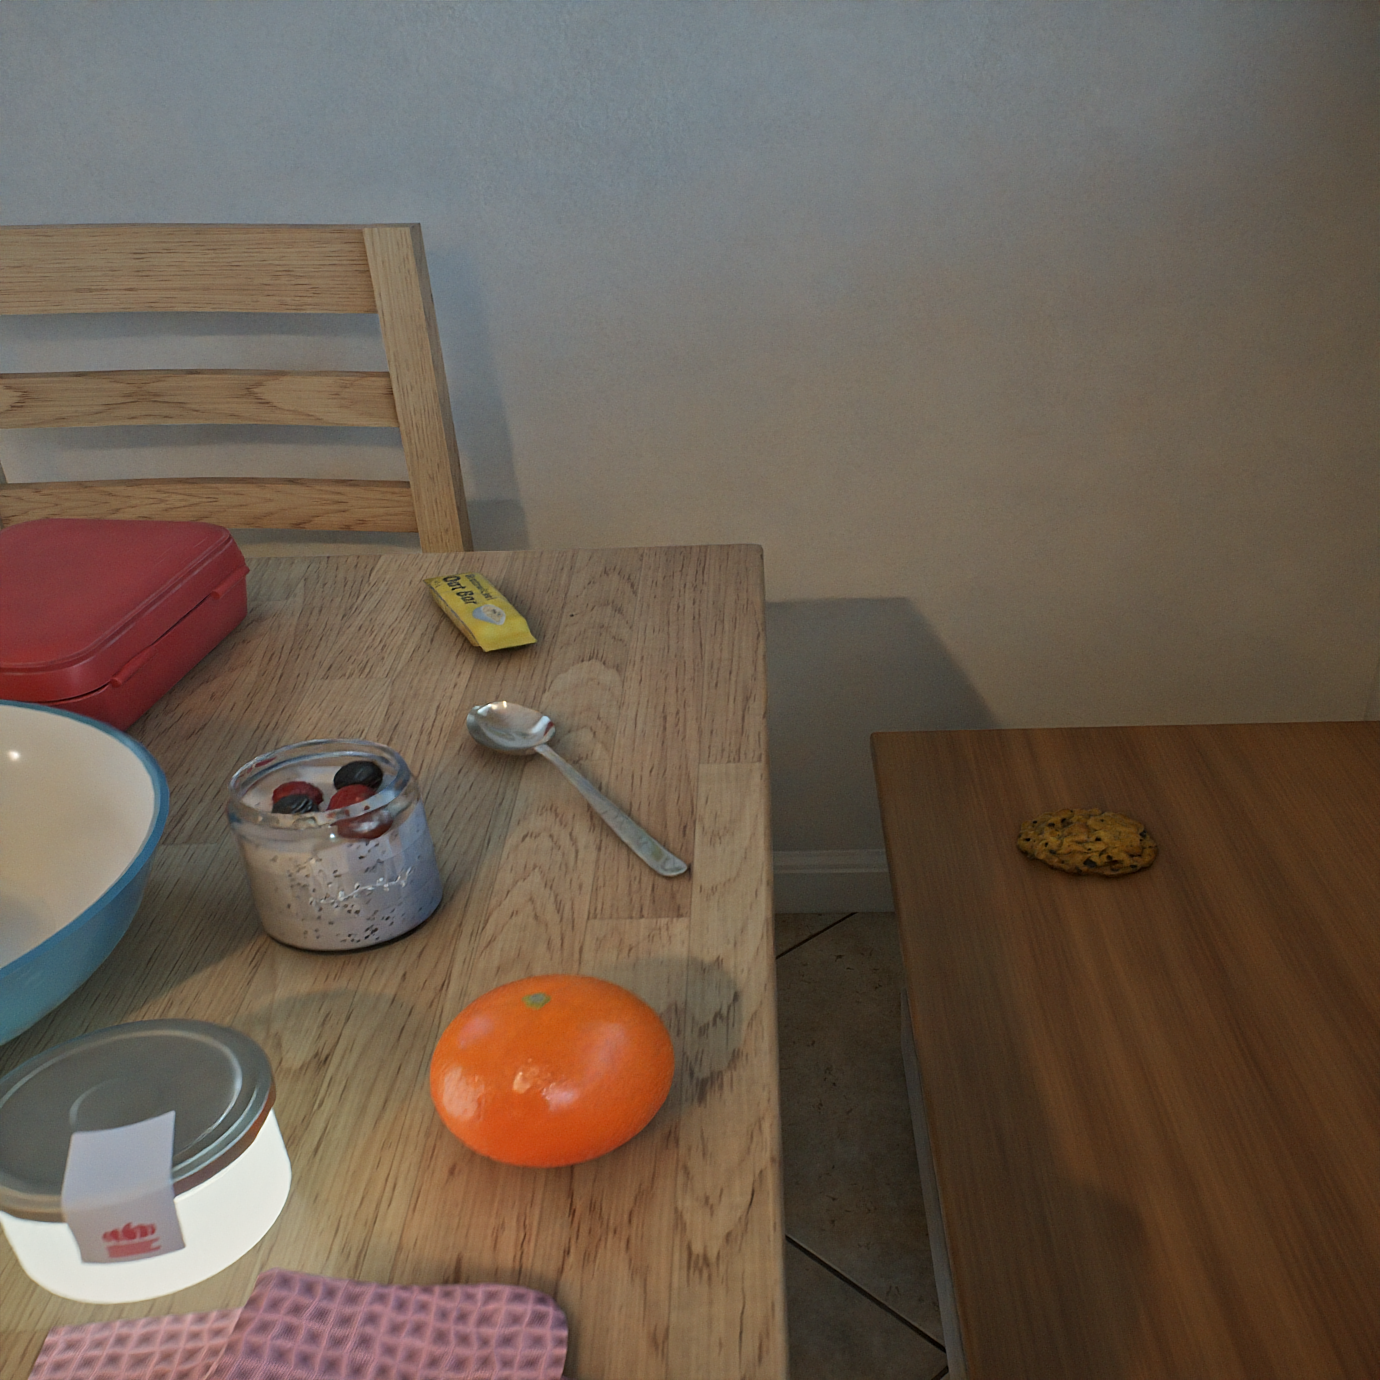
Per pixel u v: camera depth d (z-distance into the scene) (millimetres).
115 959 664
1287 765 1254
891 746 1309
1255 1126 908
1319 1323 794
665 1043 533
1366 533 1468
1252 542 1476
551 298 1344
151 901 701
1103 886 1118
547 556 1040
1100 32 1210
